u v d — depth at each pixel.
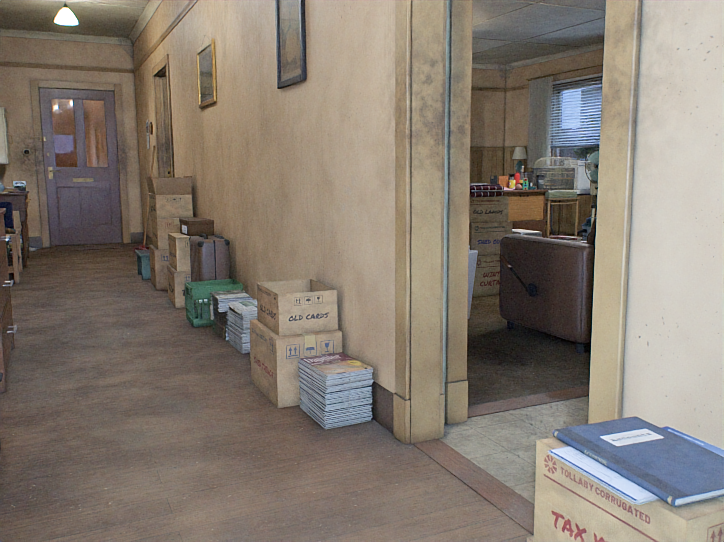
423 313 2.455
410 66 2.317
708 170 1.303
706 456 1.200
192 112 5.809
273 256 3.930
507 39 9.324
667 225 1.397
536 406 2.894
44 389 3.166
